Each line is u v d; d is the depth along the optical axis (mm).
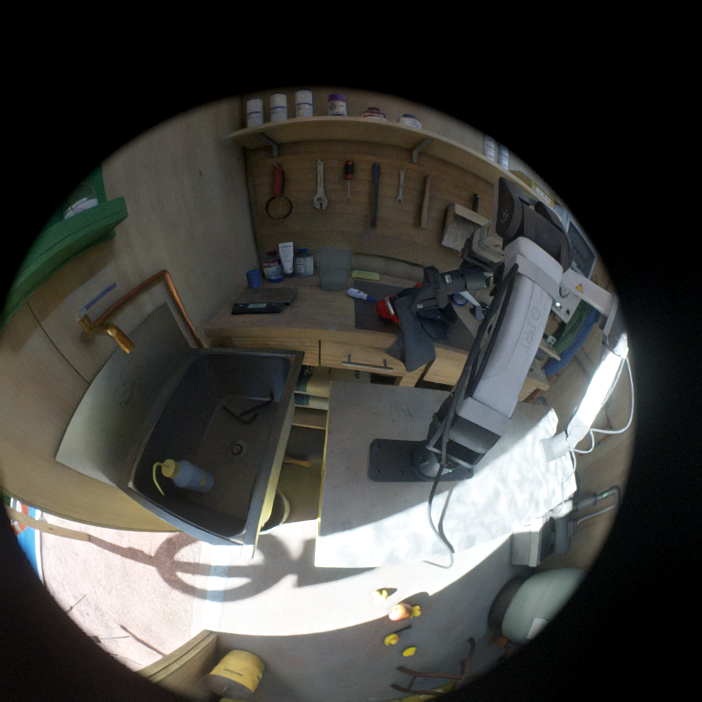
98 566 447
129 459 289
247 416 582
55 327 86
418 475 243
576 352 420
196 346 526
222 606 586
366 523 221
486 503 208
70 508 110
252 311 505
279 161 305
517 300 87
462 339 443
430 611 504
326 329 448
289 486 1063
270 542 868
